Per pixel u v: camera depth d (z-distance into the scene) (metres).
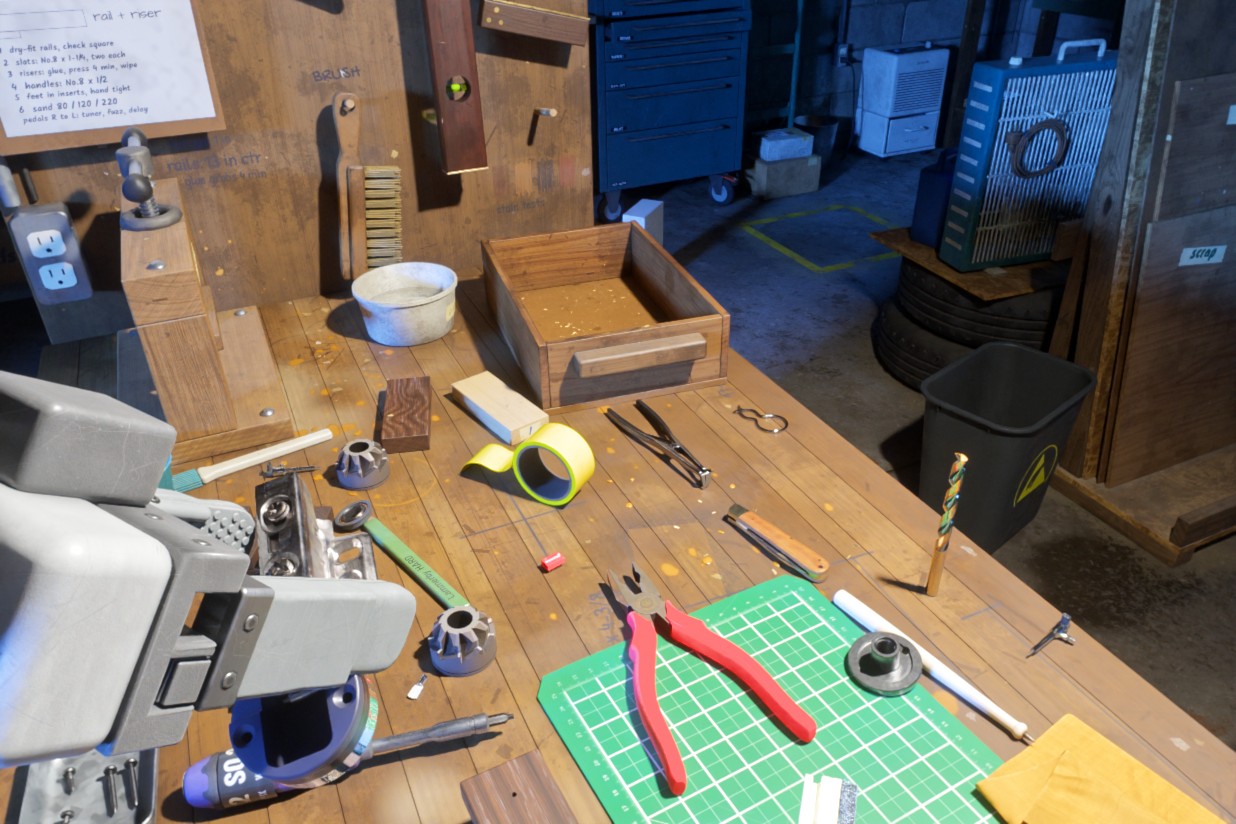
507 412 0.937
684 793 0.577
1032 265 2.517
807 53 4.500
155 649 0.205
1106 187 1.982
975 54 4.611
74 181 1.054
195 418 0.884
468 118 1.139
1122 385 2.095
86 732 0.195
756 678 0.635
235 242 1.161
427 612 0.721
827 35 4.499
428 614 0.719
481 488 0.859
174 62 1.006
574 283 1.233
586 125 1.286
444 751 0.609
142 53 0.990
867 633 0.675
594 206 4.158
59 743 0.190
